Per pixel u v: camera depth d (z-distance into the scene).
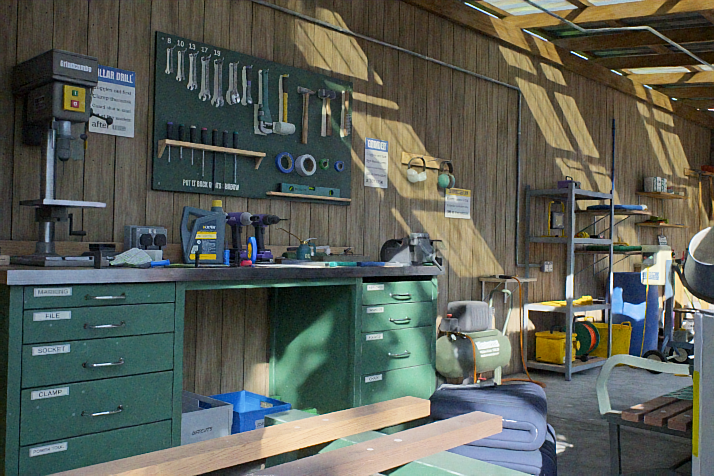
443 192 4.823
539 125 5.764
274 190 3.712
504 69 5.375
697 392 1.660
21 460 2.162
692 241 5.598
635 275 6.294
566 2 5.150
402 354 3.411
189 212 3.083
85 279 2.272
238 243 3.398
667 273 5.883
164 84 3.235
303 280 3.007
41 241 2.675
